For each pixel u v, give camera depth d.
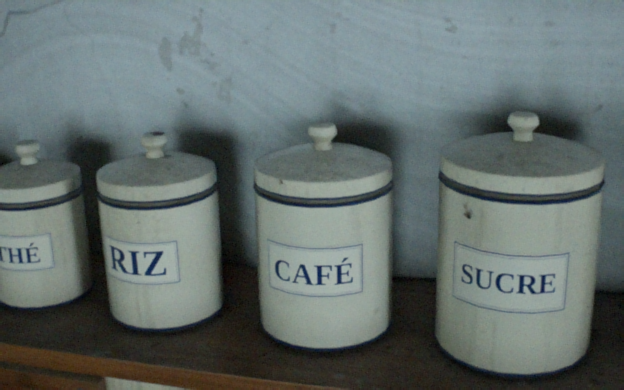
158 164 0.638
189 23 0.734
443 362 0.594
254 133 0.749
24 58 0.789
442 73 0.690
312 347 0.610
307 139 0.737
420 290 0.718
